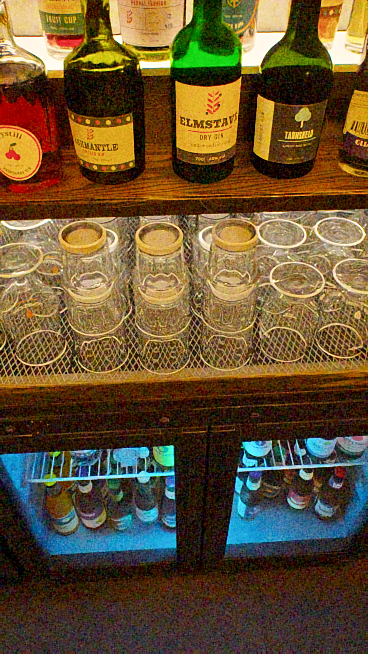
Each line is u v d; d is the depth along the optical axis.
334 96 0.699
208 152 0.613
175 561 1.284
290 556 1.297
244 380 0.710
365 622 1.354
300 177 0.661
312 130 0.609
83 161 0.630
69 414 0.795
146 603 1.387
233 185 0.646
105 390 0.707
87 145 0.606
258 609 1.376
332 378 0.719
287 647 1.312
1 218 0.628
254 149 0.654
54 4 0.627
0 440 0.835
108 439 0.853
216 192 0.634
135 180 0.656
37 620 1.357
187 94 0.569
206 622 1.354
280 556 1.296
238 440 0.879
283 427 0.859
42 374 0.705
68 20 0.638
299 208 0.644
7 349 0.739
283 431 0.867
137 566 1.283
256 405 0.807
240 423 0.841
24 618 1.361
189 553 1.240
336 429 0.873
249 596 1.400
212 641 1.322
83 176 0.663
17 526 1.073
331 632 1.337
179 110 0.589
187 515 1.084
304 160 0.636
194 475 0.870
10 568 1.241
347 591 1.409
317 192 0.634
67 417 0.800
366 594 1.403
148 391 0.715
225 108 0.581
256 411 0.816
